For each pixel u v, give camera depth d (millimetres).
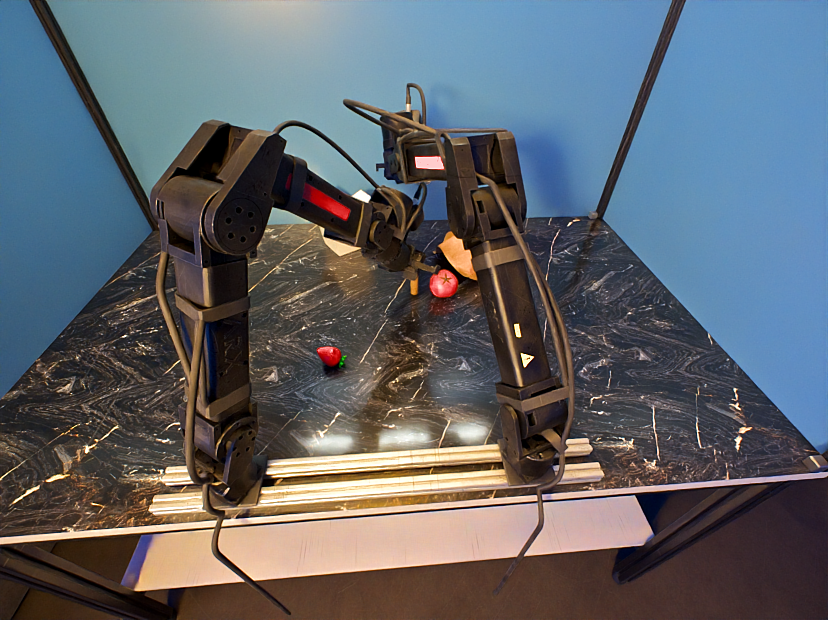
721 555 1133
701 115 767
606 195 1088
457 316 802
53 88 756
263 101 873
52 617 1003
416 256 717
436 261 957
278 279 891
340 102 888
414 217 627
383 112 460
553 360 712
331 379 672
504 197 445
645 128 935
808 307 584
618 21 824
